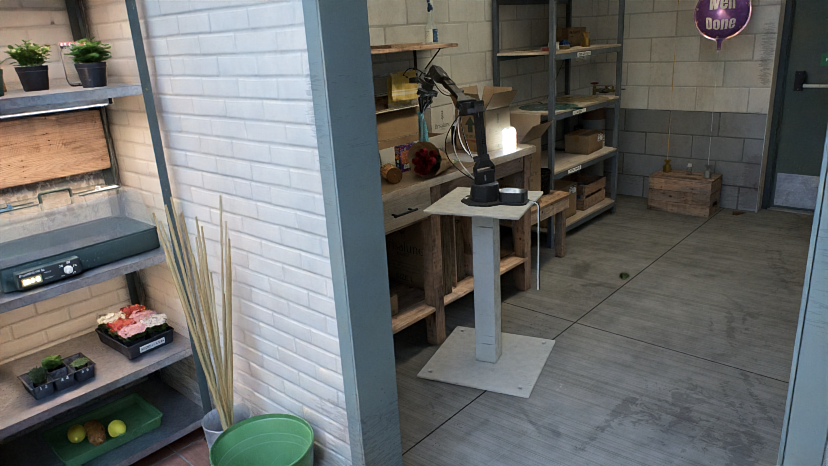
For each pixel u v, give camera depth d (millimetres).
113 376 2222
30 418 2006
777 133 4938
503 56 4454
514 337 3224
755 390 2674
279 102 1723
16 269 1959
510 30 4521
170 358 2346
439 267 3105
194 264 1895
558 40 4794
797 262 4000
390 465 2012
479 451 2391
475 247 2837
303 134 1688
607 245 4500
